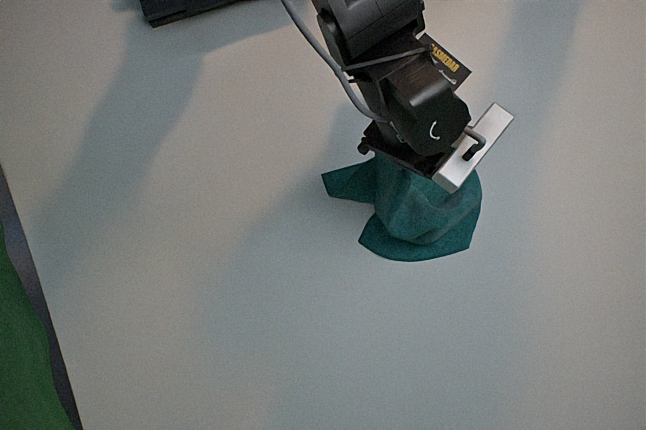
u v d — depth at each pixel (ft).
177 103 2.949
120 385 2.834
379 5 1.690
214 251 2.886
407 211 2.729
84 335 2.854
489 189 2.908
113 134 2.937
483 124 1.960
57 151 2.930
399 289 2.868
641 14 2.978
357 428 2.813
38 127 2.940
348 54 1.773
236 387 2.830
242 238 2.891
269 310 2.861
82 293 2.871
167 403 2.826
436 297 2.864
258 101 2.949
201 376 2.835
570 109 2.940
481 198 2.828
